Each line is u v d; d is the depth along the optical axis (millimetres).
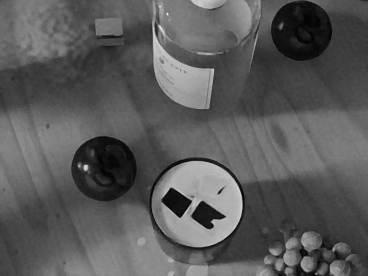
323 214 863
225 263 844
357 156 884
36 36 917
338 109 900
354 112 899
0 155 873
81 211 857
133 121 889
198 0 706
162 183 779
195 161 785
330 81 910
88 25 923
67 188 864
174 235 764
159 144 882
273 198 867
